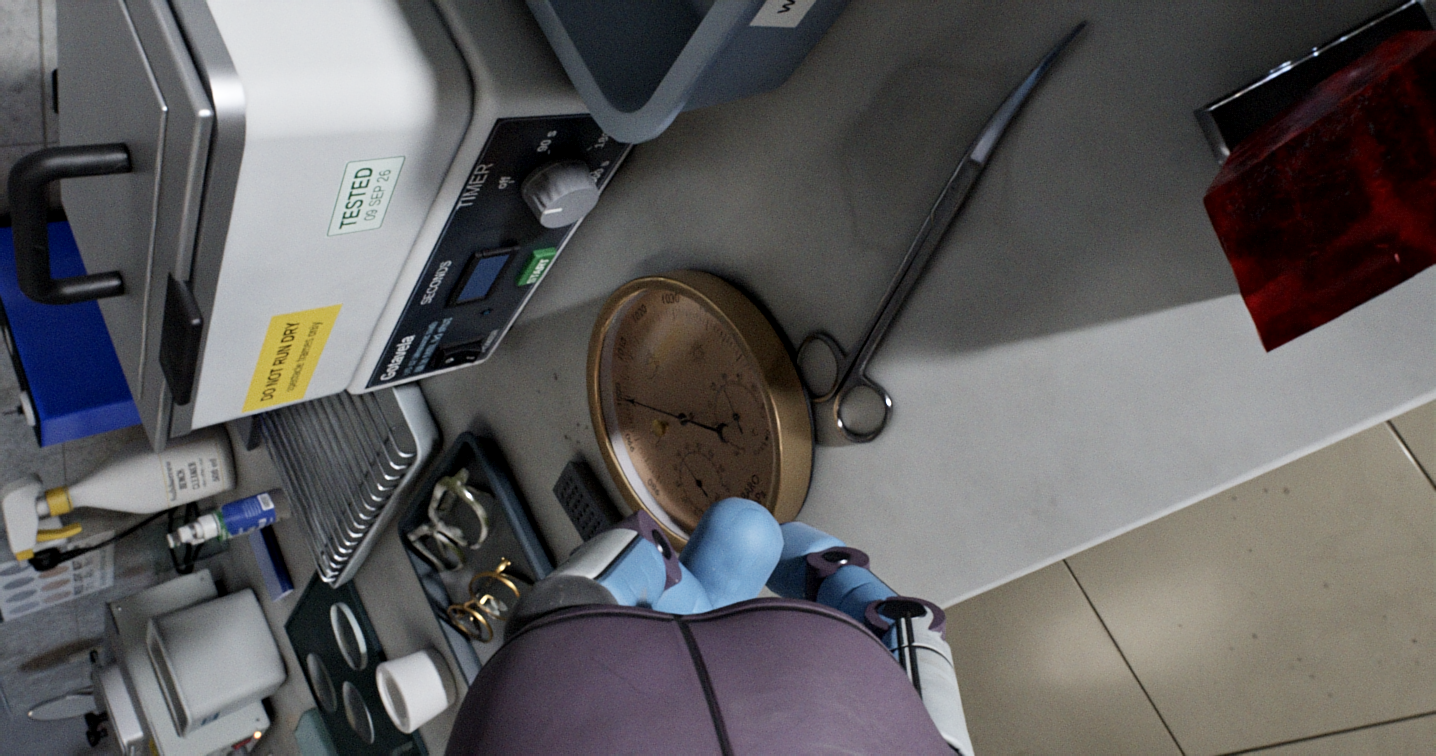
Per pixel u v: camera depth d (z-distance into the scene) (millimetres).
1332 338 226
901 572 351
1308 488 1024
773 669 115
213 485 1066
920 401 326
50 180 289
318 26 280
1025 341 290
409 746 833
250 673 1105
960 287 303
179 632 1084
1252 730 1134
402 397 615
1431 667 971
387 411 677
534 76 321
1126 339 266
